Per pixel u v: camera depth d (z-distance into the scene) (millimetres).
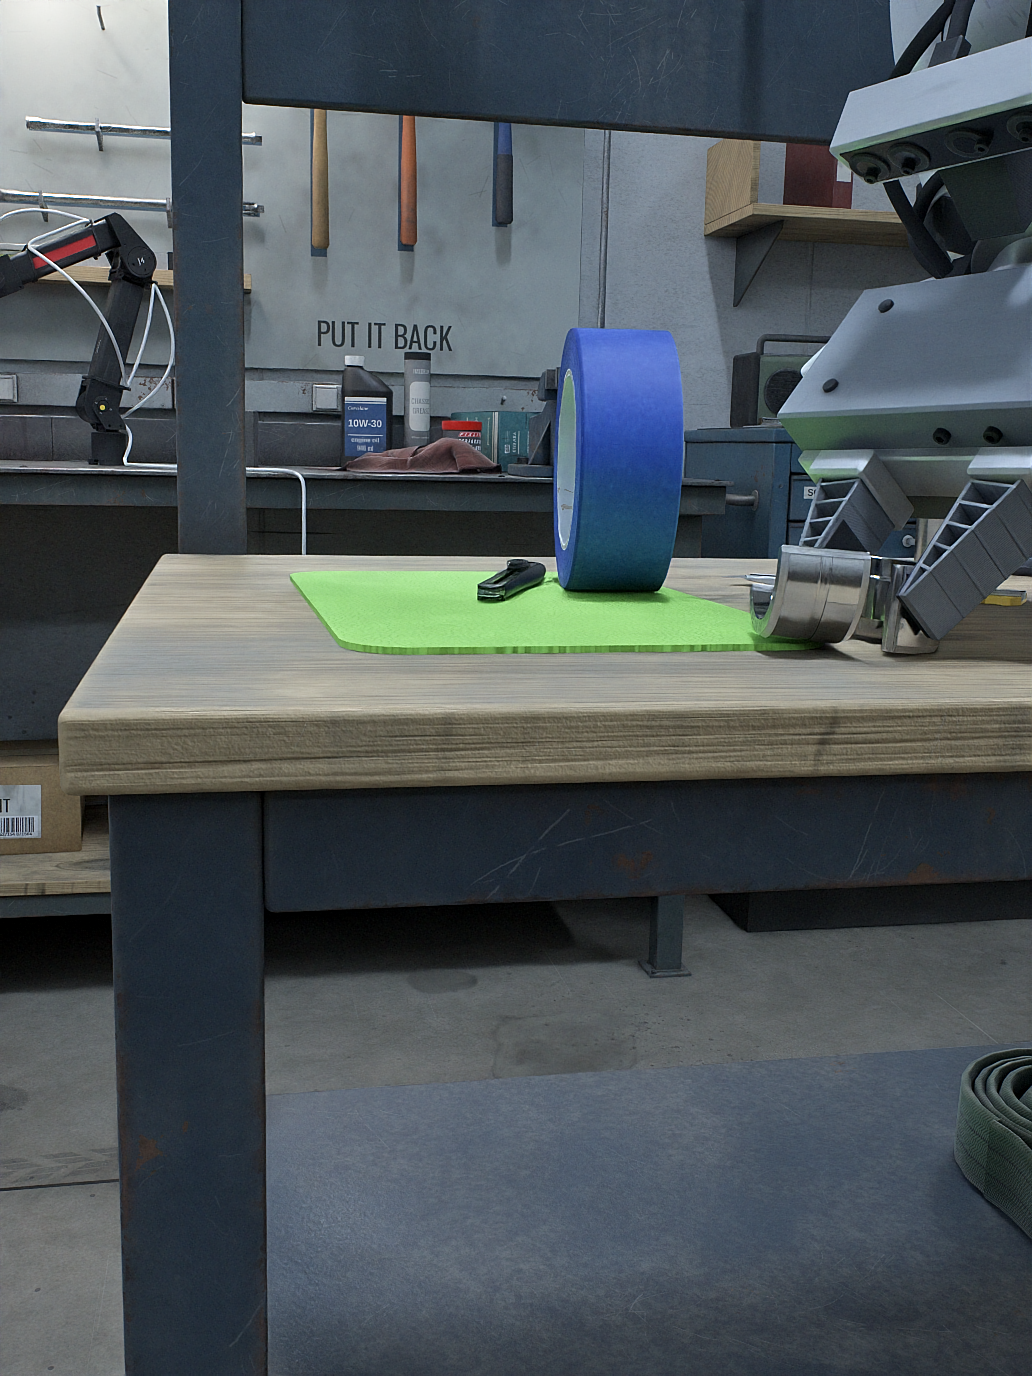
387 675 399
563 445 657
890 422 487
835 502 499
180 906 364
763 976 2518
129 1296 381
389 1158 845
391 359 2901
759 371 2825
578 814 382
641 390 569
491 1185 817
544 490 2283
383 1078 2076
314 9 785
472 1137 874
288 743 347
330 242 2835
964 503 451
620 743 365
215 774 345
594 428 564
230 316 796
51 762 2412
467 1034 2238
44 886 2263
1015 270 486
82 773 338
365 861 372
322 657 430
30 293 2739
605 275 2958
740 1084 956
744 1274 734
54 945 2588
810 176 2864
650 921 2538
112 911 362
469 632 477
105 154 2721
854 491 496
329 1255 743
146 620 508
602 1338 679
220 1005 371
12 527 2834
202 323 794
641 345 584
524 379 2989
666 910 2493
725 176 2868
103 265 2720
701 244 3013
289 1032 2230
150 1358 385
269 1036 2213
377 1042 2200
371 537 2984
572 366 599
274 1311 694
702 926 2776
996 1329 693
